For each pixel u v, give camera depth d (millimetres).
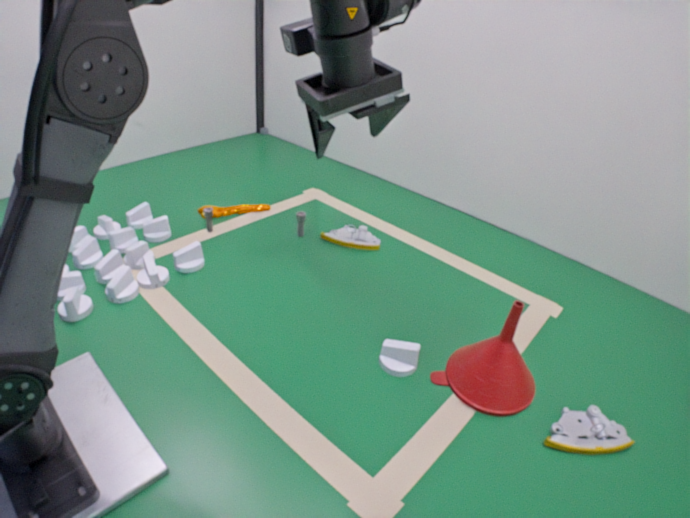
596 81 652
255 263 712
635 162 653
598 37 623
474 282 706
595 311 655
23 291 291
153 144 1090
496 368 479
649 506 374
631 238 698
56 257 300
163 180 976
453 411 481
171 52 1018
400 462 422
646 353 574
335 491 392
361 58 417
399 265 735
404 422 466
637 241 692
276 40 1145
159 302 610
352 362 539
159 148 1108
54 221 288
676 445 437
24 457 340
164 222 752
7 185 856
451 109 862
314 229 822
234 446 426
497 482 405
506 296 678
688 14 519
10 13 719
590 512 374
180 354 528
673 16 534
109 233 697
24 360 304
